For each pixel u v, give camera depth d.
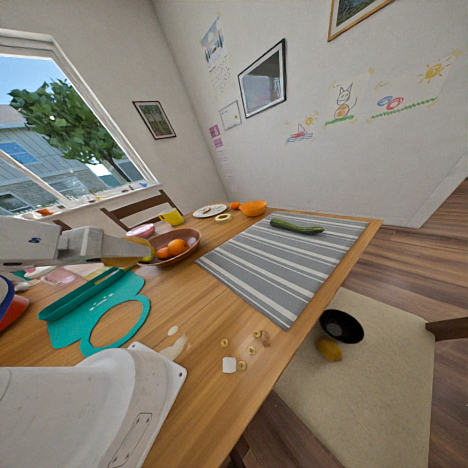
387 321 0.388
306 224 0.464
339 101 0.989
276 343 0.209
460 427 0.443
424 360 0.318
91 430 0.126
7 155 1.193
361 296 0.464
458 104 0.738
